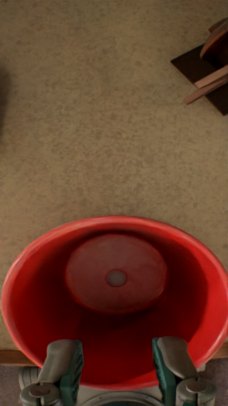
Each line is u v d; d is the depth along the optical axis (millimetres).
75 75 258
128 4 260
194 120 261
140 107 260
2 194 256
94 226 168
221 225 262
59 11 258
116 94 259
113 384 165
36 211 257
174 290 237
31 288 188
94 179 259
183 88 261
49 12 258
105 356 191
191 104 261
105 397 688
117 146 259
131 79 260
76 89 258
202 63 248
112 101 259
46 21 258
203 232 261
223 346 261
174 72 261
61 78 258
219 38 195
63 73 258
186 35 261
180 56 256
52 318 204
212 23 262
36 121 257
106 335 218
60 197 258
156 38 261
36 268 187
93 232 226
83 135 258
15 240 257
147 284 252
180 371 115
